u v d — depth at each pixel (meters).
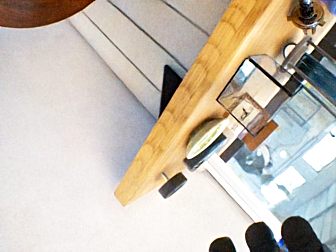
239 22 0.238
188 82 0.298
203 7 0.578
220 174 0.586
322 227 4.925
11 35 0.728
